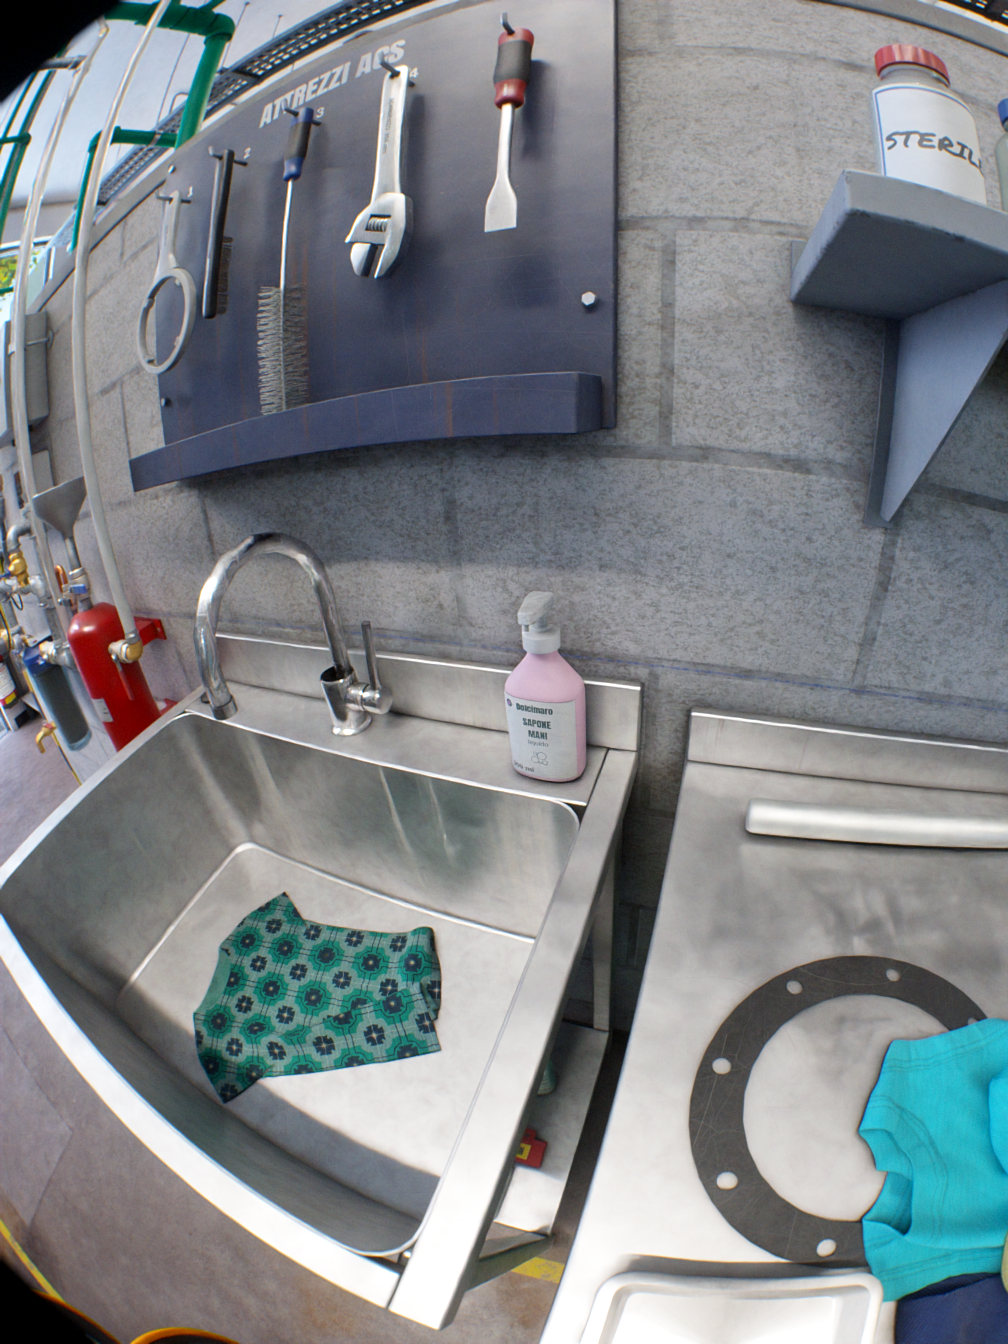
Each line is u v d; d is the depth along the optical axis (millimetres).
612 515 437
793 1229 158
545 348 362
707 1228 168
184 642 677
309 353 393
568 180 278
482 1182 194
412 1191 316
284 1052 424
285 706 610
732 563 434
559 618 501
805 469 378
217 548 560
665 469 406
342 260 338
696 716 503
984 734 450
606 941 692
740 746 509
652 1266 149
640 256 316
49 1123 382
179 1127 174
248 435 378
